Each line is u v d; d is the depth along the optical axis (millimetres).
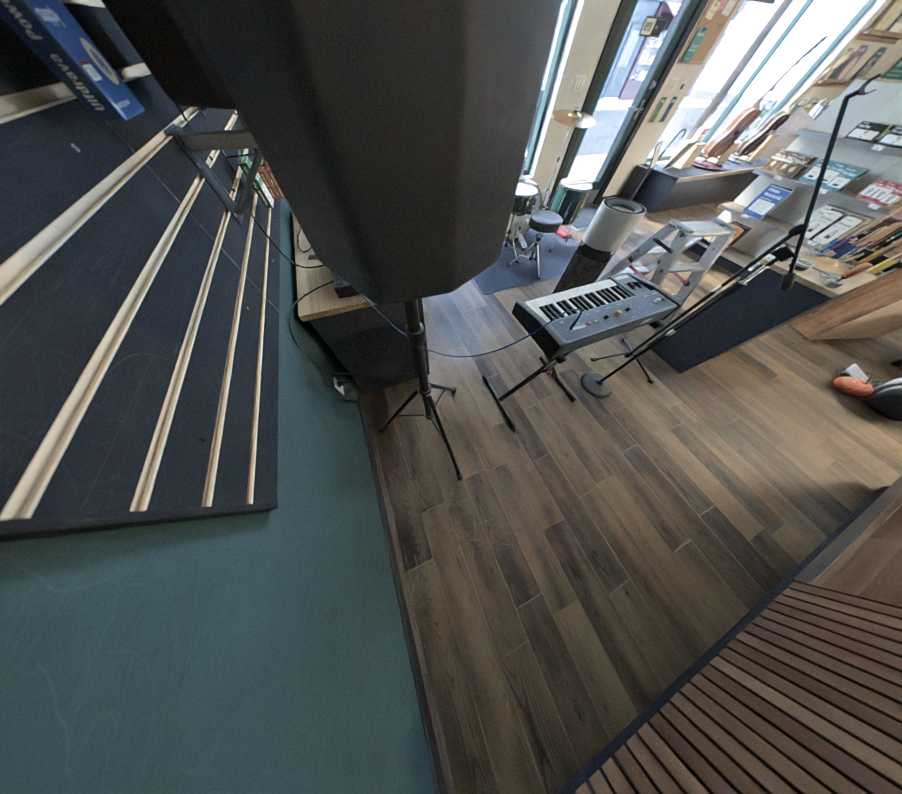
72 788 160
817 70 3210
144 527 243
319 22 122
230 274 524
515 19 157
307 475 585
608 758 763
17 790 143
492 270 2426
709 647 937
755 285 1254
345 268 286
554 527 1152
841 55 3107
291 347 750
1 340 184
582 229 3063
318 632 438
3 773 141
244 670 291
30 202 229
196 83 408
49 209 242
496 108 189
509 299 2168
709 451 1402
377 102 152
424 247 250
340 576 577
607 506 1213
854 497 1282
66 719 166
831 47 3057
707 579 1058
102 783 171
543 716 826
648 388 1649
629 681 879
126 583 217
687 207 3637
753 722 665
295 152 188
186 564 269
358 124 157
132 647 208
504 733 803
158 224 374
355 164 174
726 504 1239
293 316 858
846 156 1927
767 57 2848
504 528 1142
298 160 194
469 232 266
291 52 129
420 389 862
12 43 260
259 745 279
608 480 1287
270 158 229
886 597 803
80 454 205
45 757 154
